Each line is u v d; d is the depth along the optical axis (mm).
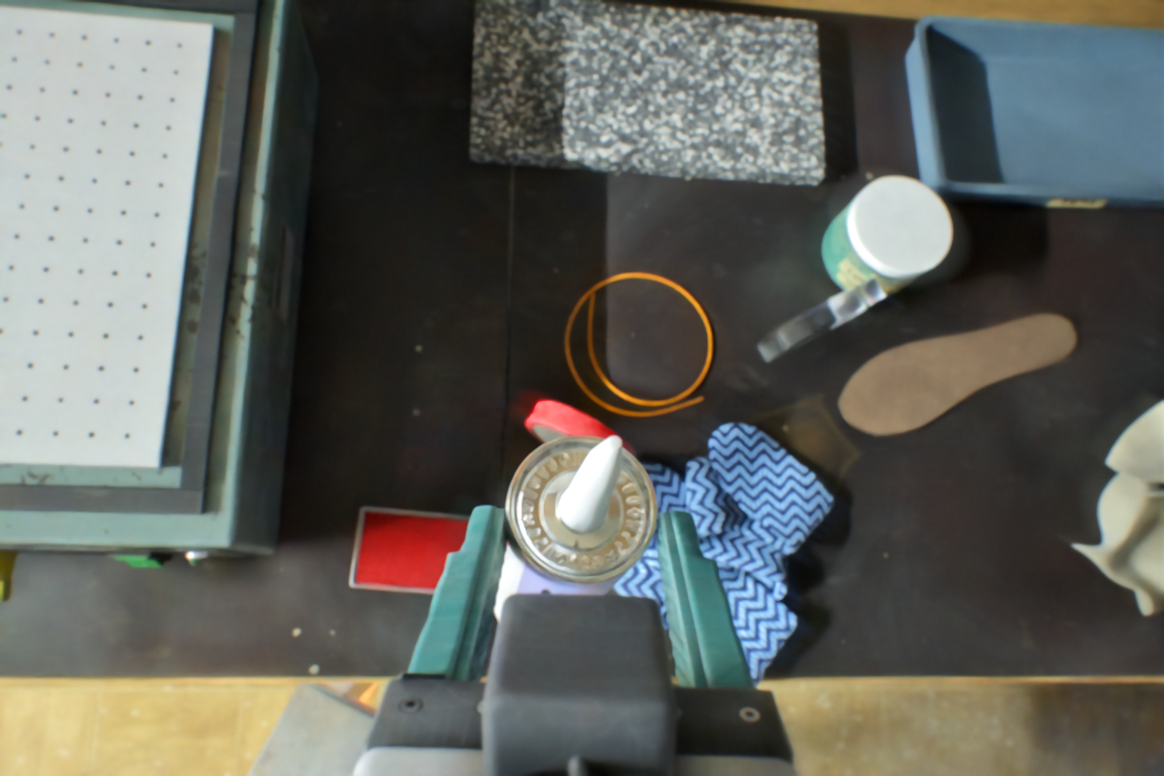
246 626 648
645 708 130
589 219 763
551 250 752
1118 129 853
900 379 759
